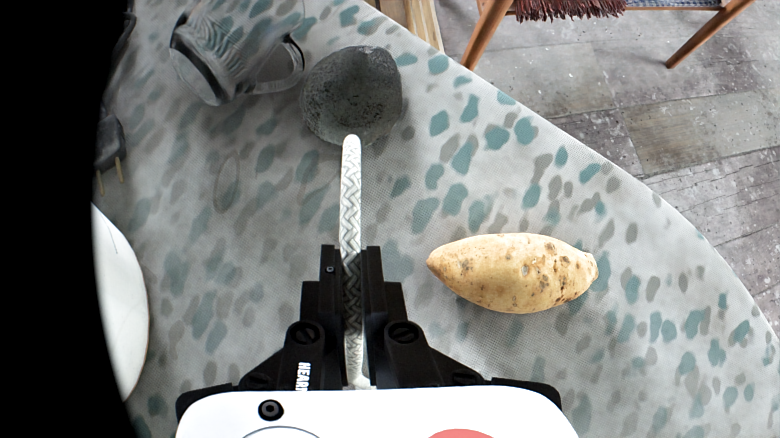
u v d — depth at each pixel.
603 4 1.205
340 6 0.333
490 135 0.388
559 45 1.508
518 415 0.114
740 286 0.490
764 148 1.889
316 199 0.292
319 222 0.289
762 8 2.161
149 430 0.167
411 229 0.330
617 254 0.424
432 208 0.344
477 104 0.388
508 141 0.396
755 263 1.694
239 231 0.250
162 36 0.226
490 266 0.312
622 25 1.675
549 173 0.409
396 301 0.151
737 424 0.438
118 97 0.195
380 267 0.151
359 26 0.340
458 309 0.334
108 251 0.142
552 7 1.105
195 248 0.225
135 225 0.195
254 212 0.260
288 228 0.274
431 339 0.316
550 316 0.374
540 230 0.390
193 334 0.210
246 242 0.252
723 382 0.444
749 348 0.472
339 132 0.305
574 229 0.408
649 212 0.455
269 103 0.282
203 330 0.216
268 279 0.256
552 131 0.424
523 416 0.114
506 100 0.406
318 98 0.293
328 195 0.298
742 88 1.918
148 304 0.190
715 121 1.786
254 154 0.268
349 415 0.092
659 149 1.610
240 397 0.080
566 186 0.415
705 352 0.443
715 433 0.422
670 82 1.722
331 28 0.325
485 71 1.336
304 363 0.106
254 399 0.082
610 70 1.592
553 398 0.144
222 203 0.246
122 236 0.179
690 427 0.411
